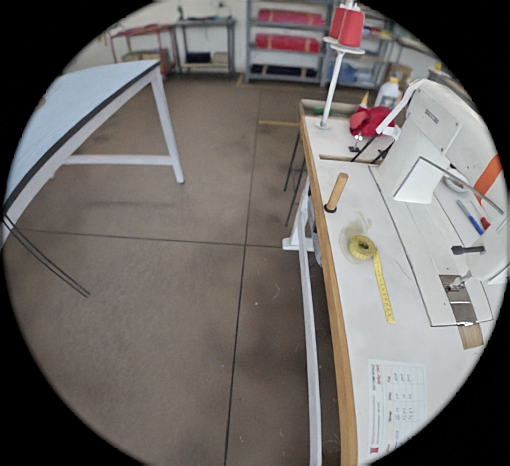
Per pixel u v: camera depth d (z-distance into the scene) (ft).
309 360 2.417
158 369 3.072
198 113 8.150
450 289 1.337
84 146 6.700
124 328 3.401
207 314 3.621
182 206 5.108
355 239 1.503
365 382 1.018
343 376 1.048
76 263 4.073
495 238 0.937
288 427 2.695
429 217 1.742
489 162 0.952
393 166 1.862
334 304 1.280
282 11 8.686
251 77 11.113
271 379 3.069
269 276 4.088
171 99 9.032
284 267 4.215
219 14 9.433
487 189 0.984
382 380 1.021
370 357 1.092
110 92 2.514
